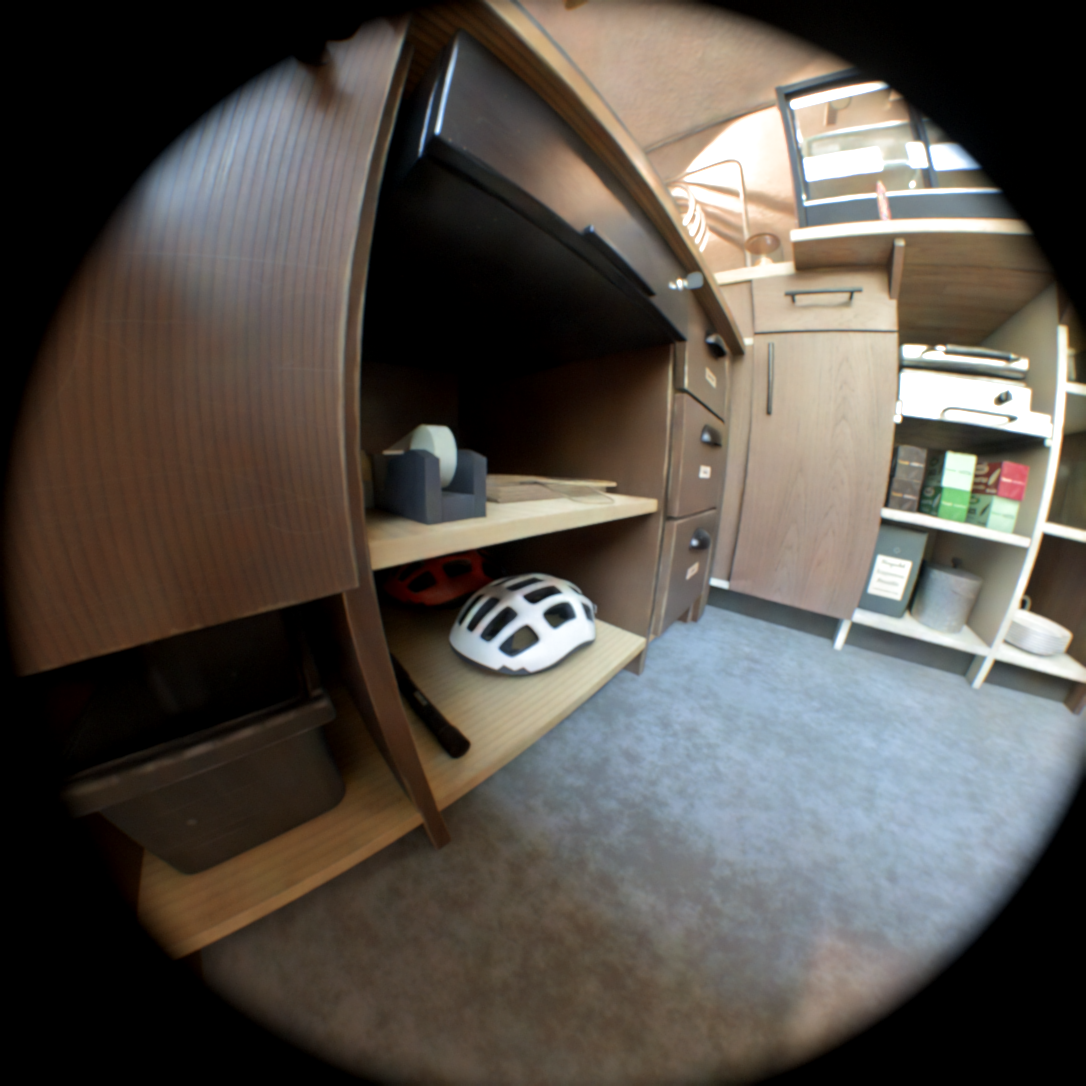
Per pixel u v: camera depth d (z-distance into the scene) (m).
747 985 0.108
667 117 0.986
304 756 0.168
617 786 0.328
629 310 0.293
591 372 0.490
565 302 0.284
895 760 0.283
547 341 0.398
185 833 0.094
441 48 0.064
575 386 0.518
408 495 0.232
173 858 0.083
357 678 0.198
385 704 0.177
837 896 0.154
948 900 0.100
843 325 0.437
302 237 0.074
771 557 0.661
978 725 0.279
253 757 0.137
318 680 0.184
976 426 0.344
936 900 0.107
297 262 0.077
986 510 0.352
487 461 0.727
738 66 0.555
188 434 0.068
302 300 0.085
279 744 0.152
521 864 0.231
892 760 0.285
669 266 0.287
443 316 0.305
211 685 0.214
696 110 0.895
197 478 0.074
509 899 0.195
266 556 0.101
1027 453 0.280
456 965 0.133
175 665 0.185
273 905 0.106
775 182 1.292
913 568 0.481
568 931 0.169
